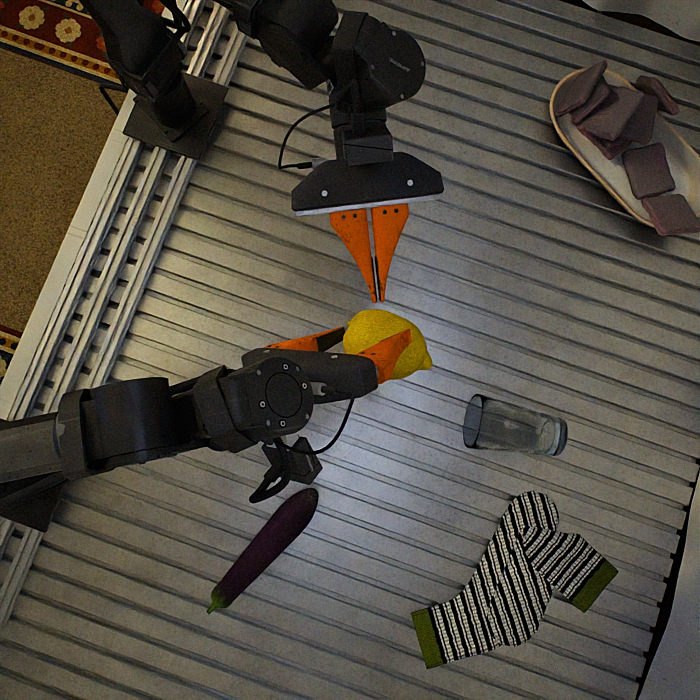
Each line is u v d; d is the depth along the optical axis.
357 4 1.011
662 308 0.948
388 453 0.925
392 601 0.885
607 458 0.916
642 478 0.912
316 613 0.881
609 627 0.883
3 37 1.842
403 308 0.955
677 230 0.908
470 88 0.993
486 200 0.968
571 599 0.883
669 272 0.955
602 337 0.940
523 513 0.898
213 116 0.954
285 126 0.994
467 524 0.901
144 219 0.970
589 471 0.915
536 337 0.939
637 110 0.918
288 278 0.948
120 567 0.887
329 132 0.980
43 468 0.436
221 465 0.908
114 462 0.420
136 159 0.962
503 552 0.890
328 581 0.888
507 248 0.970
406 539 0.908
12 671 0.867
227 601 0.846
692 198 0.960
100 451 0.425
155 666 0.869
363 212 0.627
